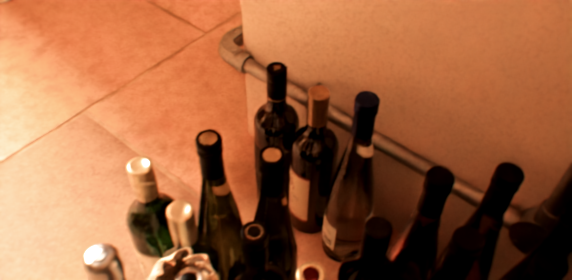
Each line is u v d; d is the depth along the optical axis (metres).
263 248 0.613
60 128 1.132
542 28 0.581
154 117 1.152
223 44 0.960
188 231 0.635
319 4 0.777
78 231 0.960
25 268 0.911
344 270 0.680
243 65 0.939
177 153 1.085
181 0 1.445
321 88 0.768
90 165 1.062
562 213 0.590
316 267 0.575
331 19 0.777
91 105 1.178
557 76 0.601
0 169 1.053
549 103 0.626
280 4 0.833
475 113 0.703
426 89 0.734
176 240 0.649
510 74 0.637
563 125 0.631
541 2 0.566
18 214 0.984
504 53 0.627
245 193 1.019
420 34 0.689
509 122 0.677
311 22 0.808
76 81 1.225
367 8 0.722
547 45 0.589
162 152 1.086
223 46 0.956
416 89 0.746
